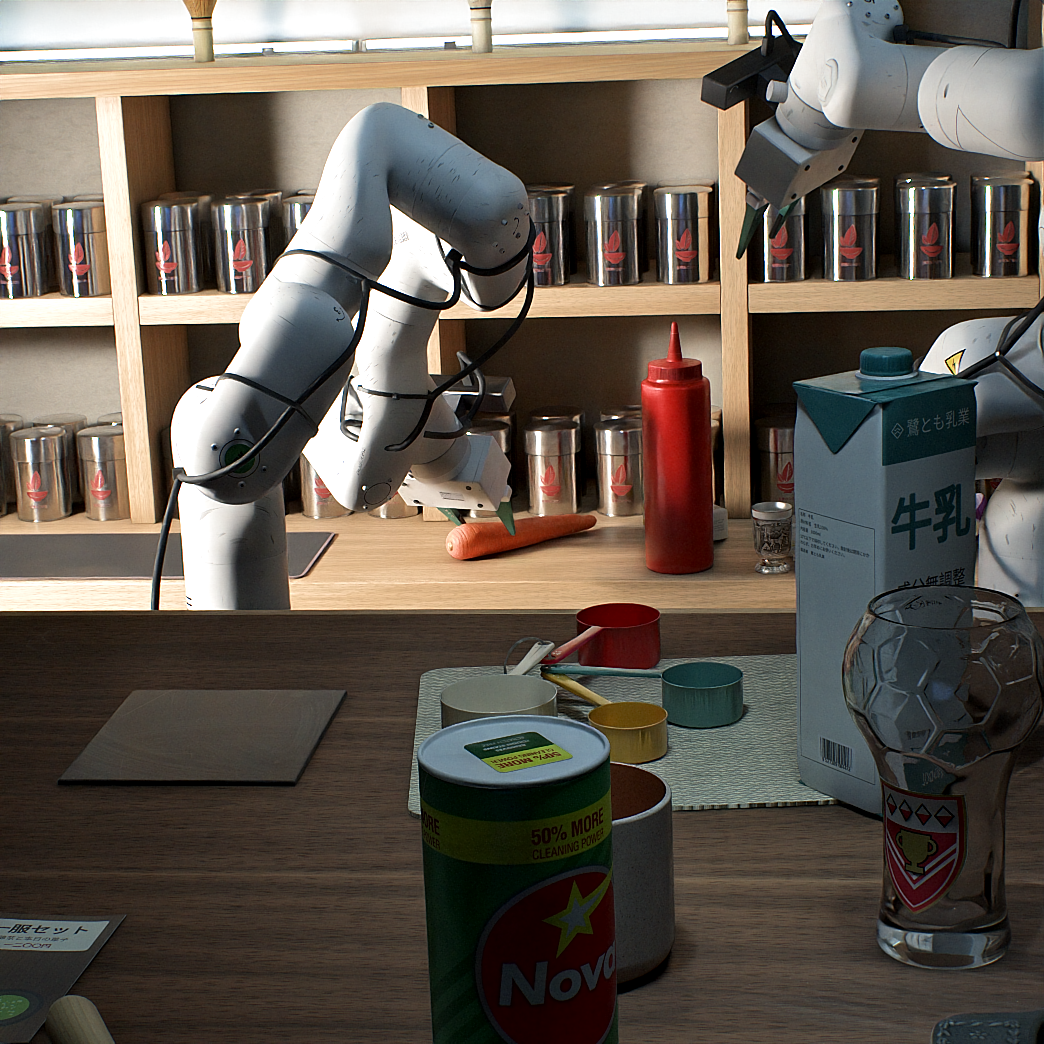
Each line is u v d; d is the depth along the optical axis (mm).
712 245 2664
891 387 1171
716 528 2601
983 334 1885
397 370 2283
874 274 2633
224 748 1341
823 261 2643
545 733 823
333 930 1103
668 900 1038
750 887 1132
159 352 2816
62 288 2745
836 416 1172
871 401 1150
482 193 2087
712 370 2878
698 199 2629
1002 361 1859
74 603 2559
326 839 1211
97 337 2959
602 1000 809
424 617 1585
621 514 2736
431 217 2110
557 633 1538
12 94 2626
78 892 1158
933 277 2614
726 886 1134
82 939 1102
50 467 2809
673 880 1046
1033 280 2599
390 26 2758
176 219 2703
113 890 1158
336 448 2334
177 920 1121
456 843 786
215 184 2891
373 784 1285
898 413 1153
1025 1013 902
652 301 2655
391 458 2310
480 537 2572
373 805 1255
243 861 1187
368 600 2519
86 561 2631
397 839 1208
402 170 2107
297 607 2530
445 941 801
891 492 1160
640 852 1015
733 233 2623
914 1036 978
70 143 2899
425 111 2628
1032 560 2016
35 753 1355
